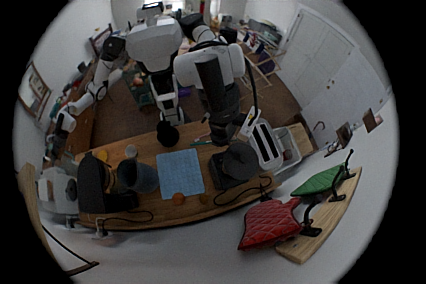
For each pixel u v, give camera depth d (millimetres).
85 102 393
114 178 430
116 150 619
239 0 2591
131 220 474
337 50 722
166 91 755
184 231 390
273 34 2467
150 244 274
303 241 93
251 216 252
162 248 244
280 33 2400
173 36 395
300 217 186
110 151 612
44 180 202
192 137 693
